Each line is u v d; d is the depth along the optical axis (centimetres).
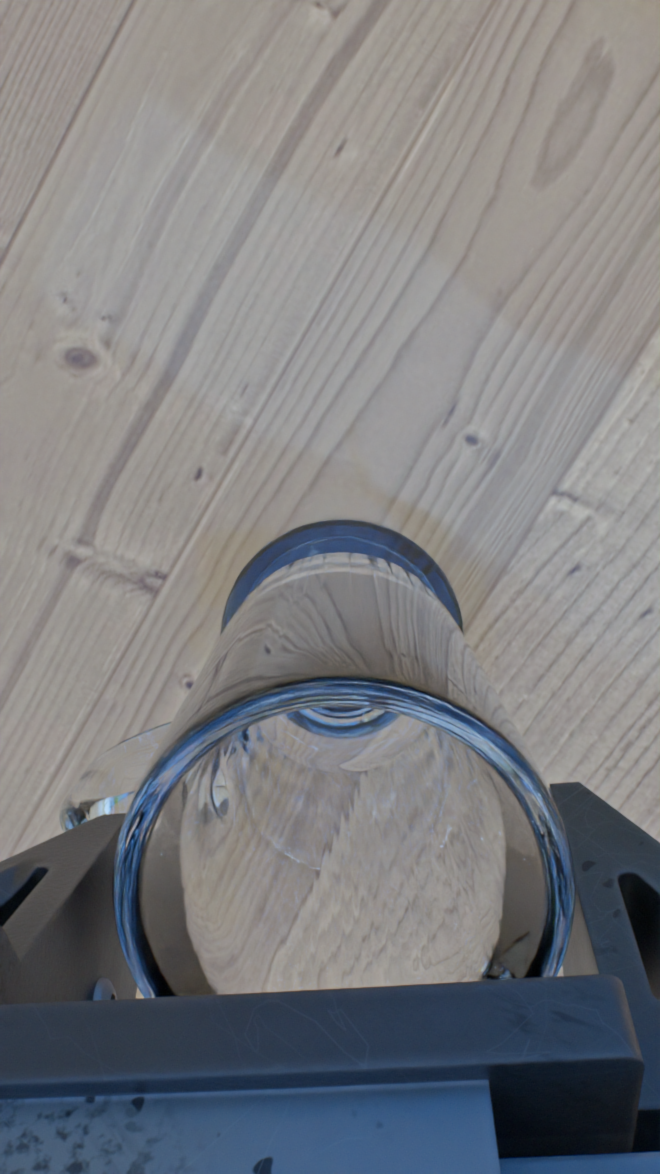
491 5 22.9
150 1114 7.6
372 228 23.8
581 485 24.7
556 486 24.7
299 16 23.1
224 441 24.8
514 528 24.9
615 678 25.5
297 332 24.3
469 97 23.2
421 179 23.6
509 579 25.2
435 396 24.5
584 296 23.9
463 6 22.9
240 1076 7.5
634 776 26.0
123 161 23.7
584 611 25.2
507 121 23.3
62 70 23.4
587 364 24.2
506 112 23.3
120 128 23.6
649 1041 9.8
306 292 24.1
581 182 23.5
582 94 23.2
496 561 25.1
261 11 23.1
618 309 24.0
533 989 7.8
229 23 23.1
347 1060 7.5
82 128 23.6
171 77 23.4
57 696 26.1
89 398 24.7
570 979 7.8
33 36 23.3
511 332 24.1
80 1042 7.9
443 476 24.8
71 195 23.9
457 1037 7.5
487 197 23.6
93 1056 7.8
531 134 23.3
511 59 23.1
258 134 23.5
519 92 23.2
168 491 25.1
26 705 26.2
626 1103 7.7
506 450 24.6
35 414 24.9
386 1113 7.4
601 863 11.8
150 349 24.5
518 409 24.4
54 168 23.8
